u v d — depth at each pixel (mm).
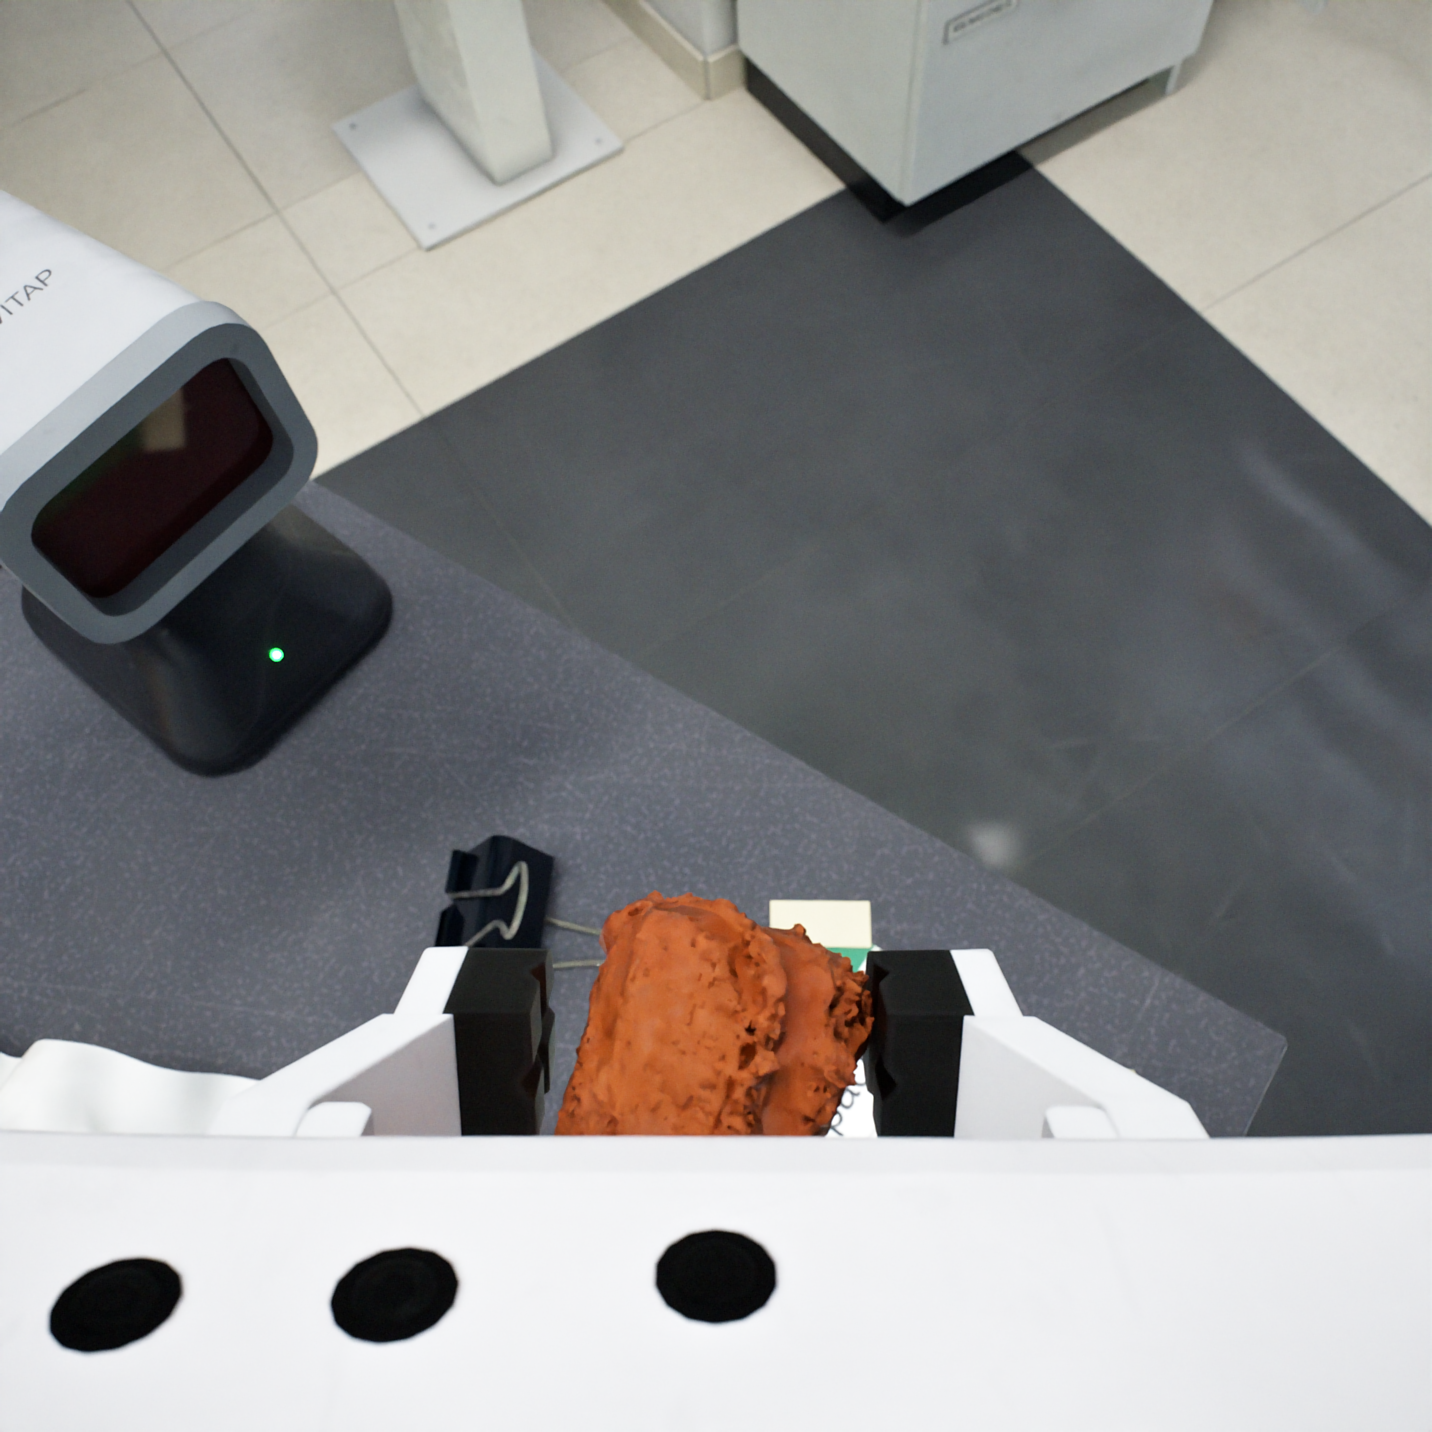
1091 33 1617
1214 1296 77
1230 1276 79
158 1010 356
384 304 1773
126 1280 77
